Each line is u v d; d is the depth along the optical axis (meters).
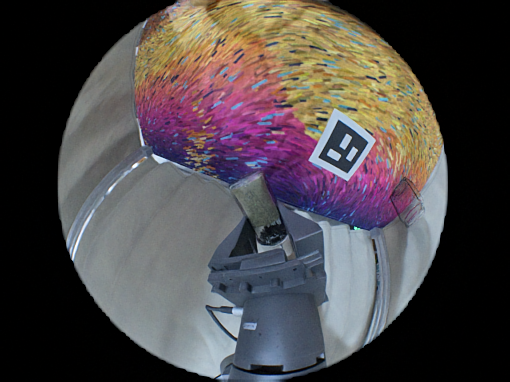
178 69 0.099
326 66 0.064
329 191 0.183
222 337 0.056
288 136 0.147
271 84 0.105
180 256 0.139
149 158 0.273
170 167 0.259
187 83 0.119
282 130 0.144
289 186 0.206
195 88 0.125
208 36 0.056
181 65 0.093
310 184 0.188
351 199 0.174
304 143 0.146
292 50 0.064
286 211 0.102
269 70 0.092
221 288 0.053
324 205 0.208
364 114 0.081
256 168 0.202
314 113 0.113
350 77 0.059
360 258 0.161
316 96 0.098
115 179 0.160
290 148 0.158
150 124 0.195
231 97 0.129
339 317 0.063
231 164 0.212
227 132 0.170
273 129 0.147
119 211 0.126
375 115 0.071
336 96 0.086
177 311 0.069
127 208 0.143
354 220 0.207
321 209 0.218
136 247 0.105
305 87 0.095
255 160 0.191
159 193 0.217
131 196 0.161
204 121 0.165
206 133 0.181
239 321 0.087
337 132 0.116
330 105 0.098
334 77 0.070
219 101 0.137
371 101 0.063
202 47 0.072
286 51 0.067
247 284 0.051
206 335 0.051
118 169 0.166
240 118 0.149
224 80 0.112
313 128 0.127
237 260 0.064
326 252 0.180
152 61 0.072
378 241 0.171
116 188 0.162
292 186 0.203
